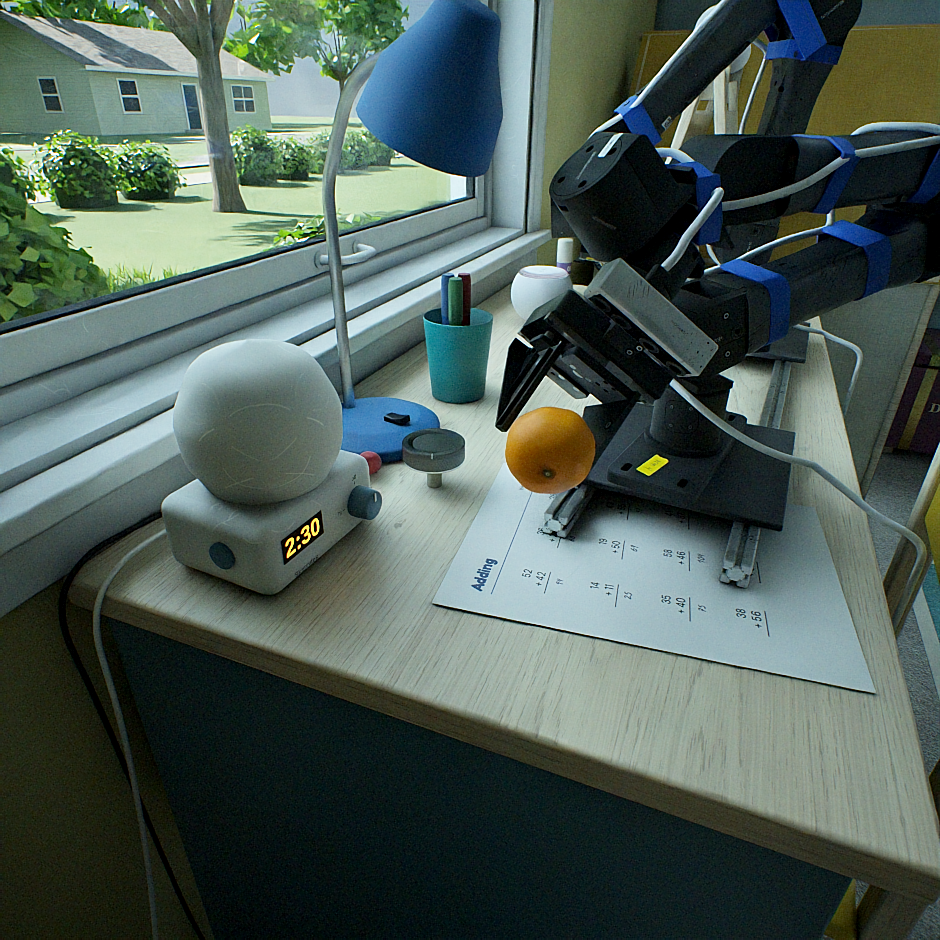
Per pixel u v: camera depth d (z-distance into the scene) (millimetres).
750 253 570
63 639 514
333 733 451
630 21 1928
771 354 851
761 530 539
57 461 480
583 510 564
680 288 497
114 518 521
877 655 418
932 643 1455
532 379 447
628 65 2018
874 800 329
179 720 526
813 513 561
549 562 498
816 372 872
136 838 635
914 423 2187
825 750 355
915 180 530
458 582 474
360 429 645
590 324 447
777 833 324
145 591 464
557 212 864
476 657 412
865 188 514
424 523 544
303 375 433
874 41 1712
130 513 535
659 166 436
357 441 631
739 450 608
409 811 459
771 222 844
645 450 584
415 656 412
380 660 409
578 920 441
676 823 362
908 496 2023
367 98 478
